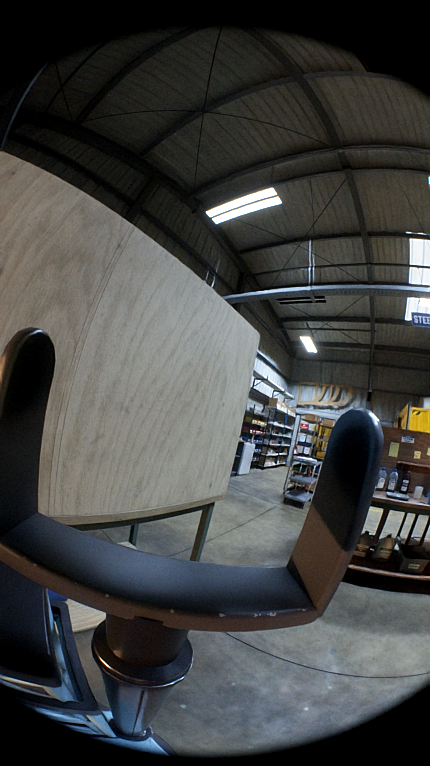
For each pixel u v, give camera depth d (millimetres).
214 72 843
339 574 63
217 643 735
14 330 385
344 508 76
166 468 815
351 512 71
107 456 622
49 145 1500
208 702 276
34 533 69
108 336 591
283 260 5625
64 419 514
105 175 2604
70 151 1864
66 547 72
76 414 540
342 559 65
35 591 80
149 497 759
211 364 957
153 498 774
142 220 3452
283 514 3233
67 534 81
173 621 55
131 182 3047
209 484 1038
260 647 703
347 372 8377
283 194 3663
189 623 55
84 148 2037
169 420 807
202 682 419
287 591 74
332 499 85
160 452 786
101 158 2379
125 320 626
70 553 69
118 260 571
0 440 60
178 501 881
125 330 631
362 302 5799
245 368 1175
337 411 8320
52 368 91
